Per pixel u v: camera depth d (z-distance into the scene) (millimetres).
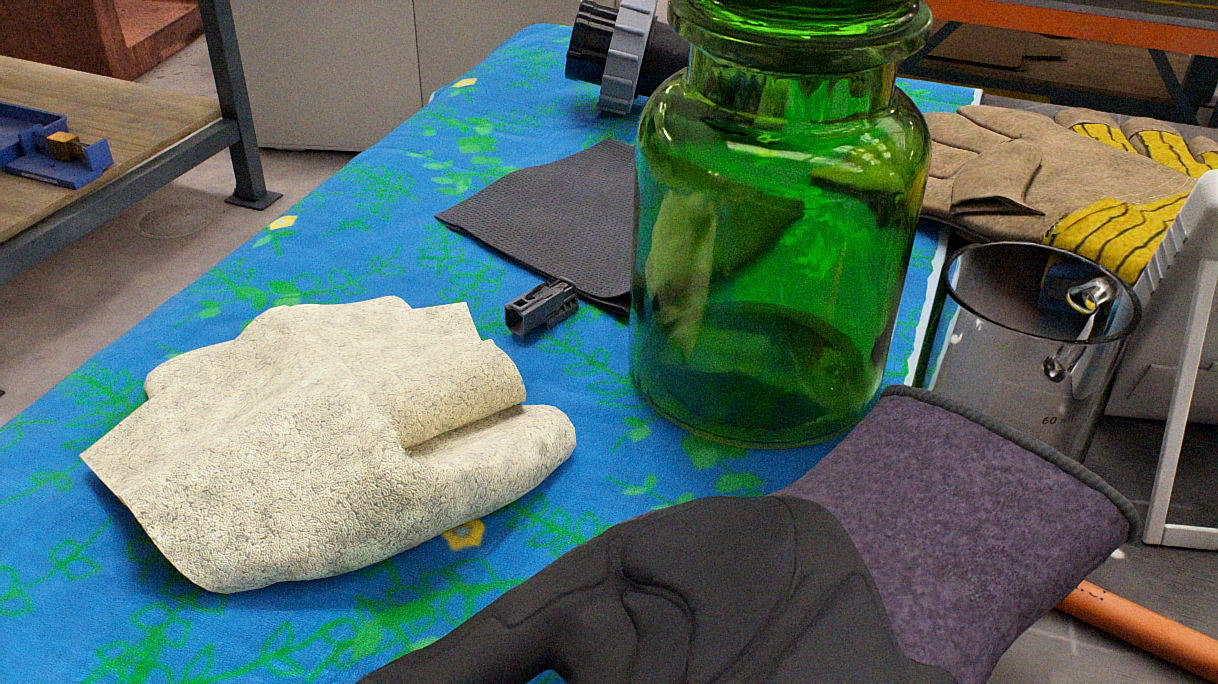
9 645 331
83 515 376
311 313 451
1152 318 381
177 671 324
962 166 564
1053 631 344
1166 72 1951
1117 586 361
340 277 508
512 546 369
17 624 337
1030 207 495
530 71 720
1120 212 478
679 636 279
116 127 1884
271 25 2091
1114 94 2083
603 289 496
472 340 425
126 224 1997
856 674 262
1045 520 286
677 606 287
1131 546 376
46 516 373
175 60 2686
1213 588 361
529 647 293
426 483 335
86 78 2067
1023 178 525
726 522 301
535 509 383
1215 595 358
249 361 405
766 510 301
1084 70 2165
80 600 346
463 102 671
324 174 2181
